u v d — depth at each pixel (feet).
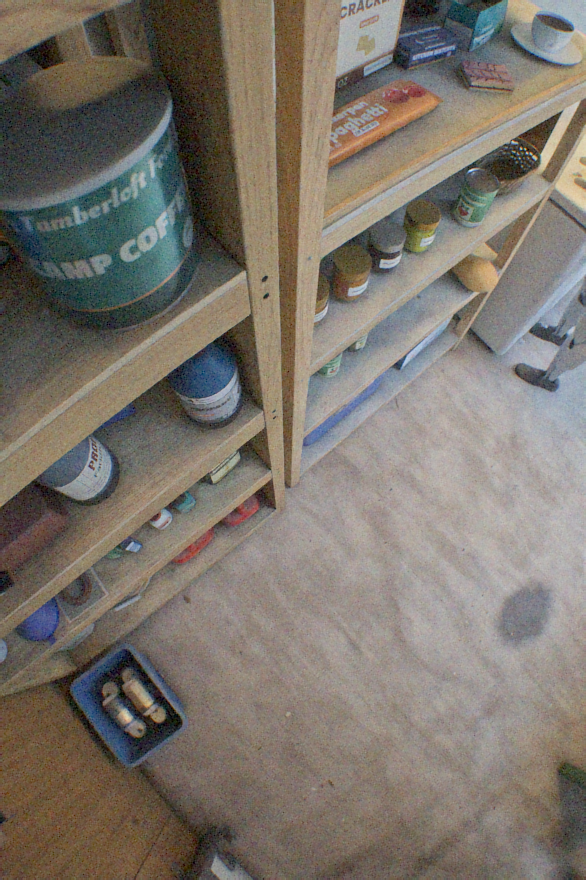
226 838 3.998
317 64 1.103
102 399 1.424
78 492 2.124
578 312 5.712
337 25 1.026
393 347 4.382
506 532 5.630
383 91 2.009
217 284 1.423
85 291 1.165
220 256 1.459
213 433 2.512
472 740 4.809
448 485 5.828
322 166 1.486
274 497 4.759
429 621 5.290
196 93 0.958
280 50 1.099
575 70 2.344
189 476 2.521
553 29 2.184
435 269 3.187
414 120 2.029
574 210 3.930
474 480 5.849
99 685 4.866
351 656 5.165
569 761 4.660
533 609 5.310
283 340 2.627
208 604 5.350
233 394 2.262
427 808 4.546
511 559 5.519
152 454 2.471
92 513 2.364
